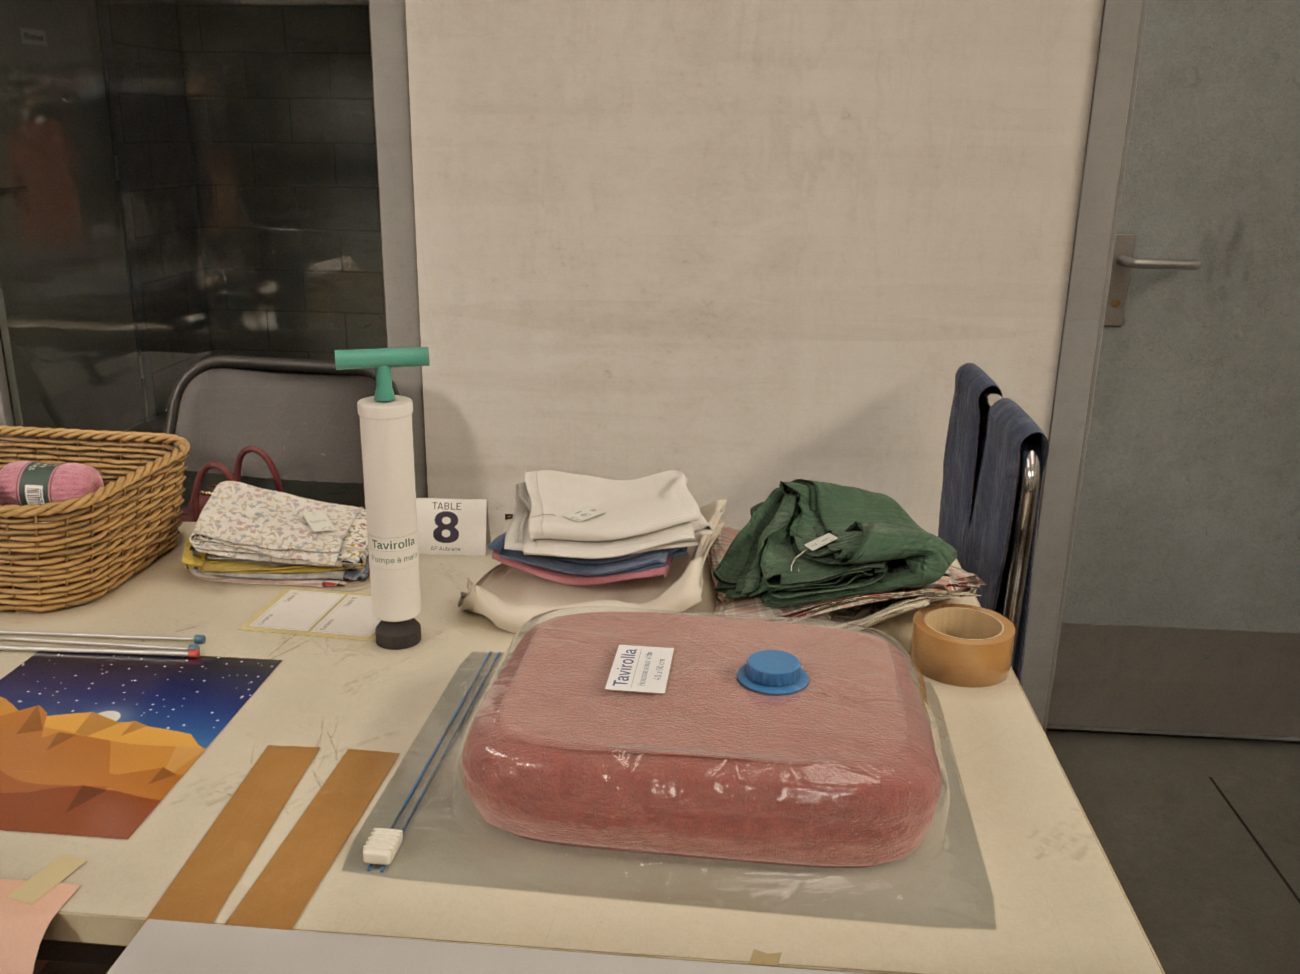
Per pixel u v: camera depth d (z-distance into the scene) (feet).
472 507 4.781
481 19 6.522
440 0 6.508
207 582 4.455
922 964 2.460
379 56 6.648
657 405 7.146
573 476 4.514
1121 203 7.018
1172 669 7.945
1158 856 6.770
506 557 4.135
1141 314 7.216
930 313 6.827
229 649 3.889
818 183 6.648
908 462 7.124
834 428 7.096
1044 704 7.525
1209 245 7.051
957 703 3.598
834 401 7.043
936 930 2.566
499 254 6.935
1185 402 7.365
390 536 3.768
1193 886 6.499
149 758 3.202
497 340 7.103
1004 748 3.337
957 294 6.779
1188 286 7.138
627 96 6.587
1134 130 6.881
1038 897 2.682
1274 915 6.260
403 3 6.546
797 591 3.899
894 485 7.178
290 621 4.105
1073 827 2.957
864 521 4.611
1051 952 2.500
